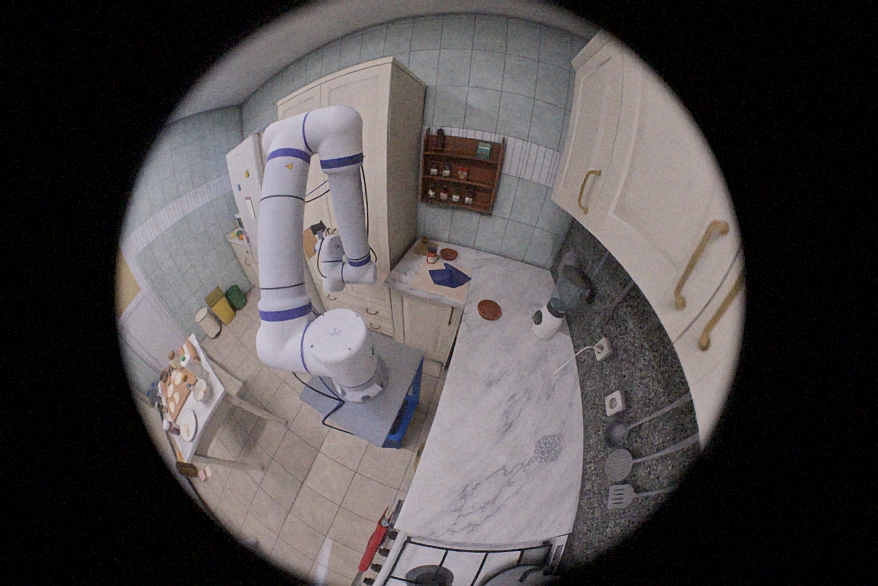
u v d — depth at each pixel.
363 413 0.487
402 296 1.098
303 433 0.965
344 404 0.498
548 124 0.652
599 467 0.257
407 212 1.140
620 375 0.384
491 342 0.763
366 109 0.546
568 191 0.516
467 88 0.649
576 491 0.257
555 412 0.516
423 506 0.295
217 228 1.247
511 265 1.254
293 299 0.377
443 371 1.550
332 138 0.310
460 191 1.120
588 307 0.704
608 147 0.243
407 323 1.255
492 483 0.349
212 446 0.481
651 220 0.157
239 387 1.042
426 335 1.278
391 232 1.008
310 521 0.427
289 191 0.318
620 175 0.225
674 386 0.151
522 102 0.616
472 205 1.130
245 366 1.220
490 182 1.020
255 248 1.195
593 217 0.358
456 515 0.272
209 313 1.242
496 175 0.917
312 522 0.426
